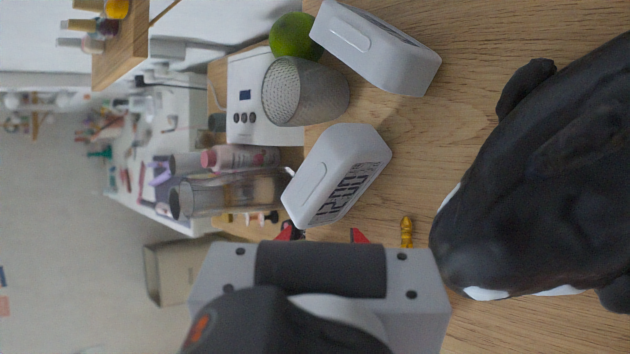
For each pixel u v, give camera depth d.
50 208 2.052
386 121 0.431
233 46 0.900
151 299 2.399
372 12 0.431
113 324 2.330
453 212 0.294
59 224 2.092
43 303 2.033
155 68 0.823
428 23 0.377
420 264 0.221
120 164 1.749
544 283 0.254
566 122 0.209
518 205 0.237
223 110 0.914
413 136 0.406
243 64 0.672
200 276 0.206
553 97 0.222
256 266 0.196
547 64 0.277
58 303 2.094
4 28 0.582
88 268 2.218
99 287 2.267
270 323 0.133
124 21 0.451
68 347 2.131
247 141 0.678
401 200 0.425
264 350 0.121
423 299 0.194
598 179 0.199
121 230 2.353
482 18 0.332
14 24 0.572
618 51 0.195
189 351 0.131
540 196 0.229
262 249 0.203
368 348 0.153
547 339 0.307
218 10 0.638
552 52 0.288
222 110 0.924
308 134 0.534
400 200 0.426
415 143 0.405
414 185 0.410
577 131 0.165
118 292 2.351
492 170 0.253
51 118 1.567
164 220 1.311
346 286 0.194
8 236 1.893
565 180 0.218
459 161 0.367
